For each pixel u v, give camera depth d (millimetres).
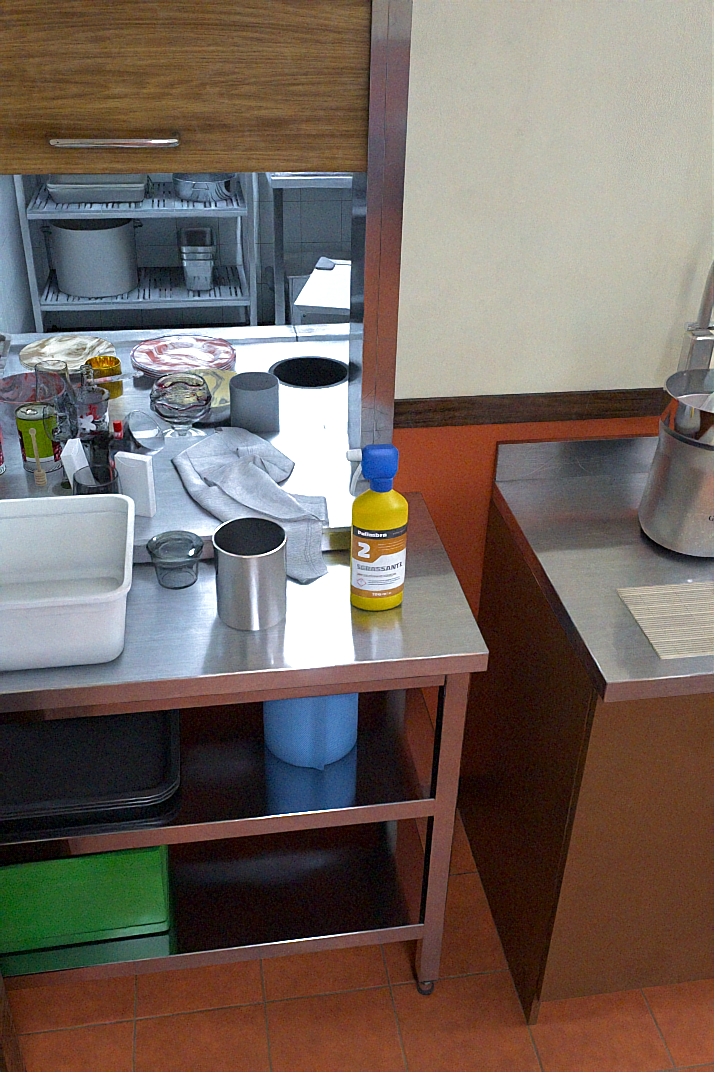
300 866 2022
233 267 5001
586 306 1829
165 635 1566
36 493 1819
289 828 1718
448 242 1725
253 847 2059
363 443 1850
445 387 1868
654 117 1671
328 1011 1998
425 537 1829
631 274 1811
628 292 1828
